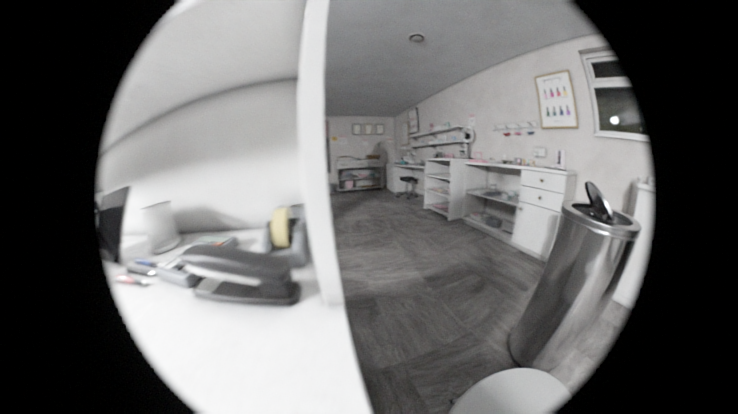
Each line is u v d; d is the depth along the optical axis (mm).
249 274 122
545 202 1037
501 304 806
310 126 109
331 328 117
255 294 136
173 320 67
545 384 98
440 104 2988
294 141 328
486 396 146
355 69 2103
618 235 149
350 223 2475
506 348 501
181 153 243
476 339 621
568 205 390
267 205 338
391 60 1874
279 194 342
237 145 292
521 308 714
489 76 1749
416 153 4227
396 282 1201
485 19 823
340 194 4641
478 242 1666
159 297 80
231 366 59
